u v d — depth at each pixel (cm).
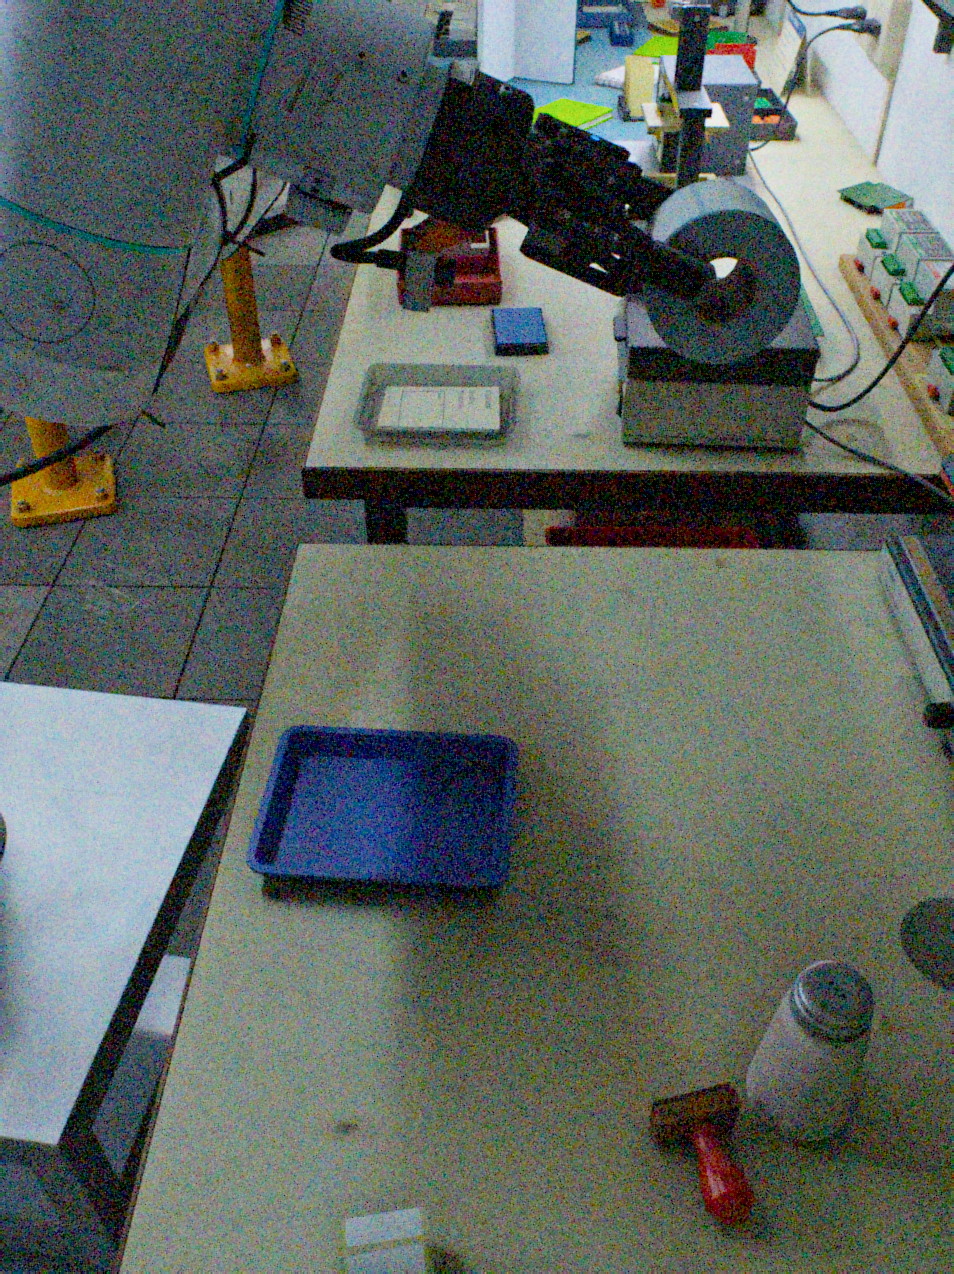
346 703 86.1
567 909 71.8
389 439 108.0
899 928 70.6
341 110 52.8
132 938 90.9
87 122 44.0
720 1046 64.6
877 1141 60.3
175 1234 56.8
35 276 47.0
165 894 94.2
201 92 45.5
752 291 60.3
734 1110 59.3
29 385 49.6
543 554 100.6
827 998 54.7
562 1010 66.3
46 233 46.1
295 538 248.6
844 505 105.4
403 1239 52.5
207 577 237.9
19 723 109.5
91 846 98.0
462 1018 65.9
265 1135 60.7
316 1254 56.1
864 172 165.7
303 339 322.6
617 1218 57.4
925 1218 57.3
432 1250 56.2
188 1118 61.4
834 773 80.6
